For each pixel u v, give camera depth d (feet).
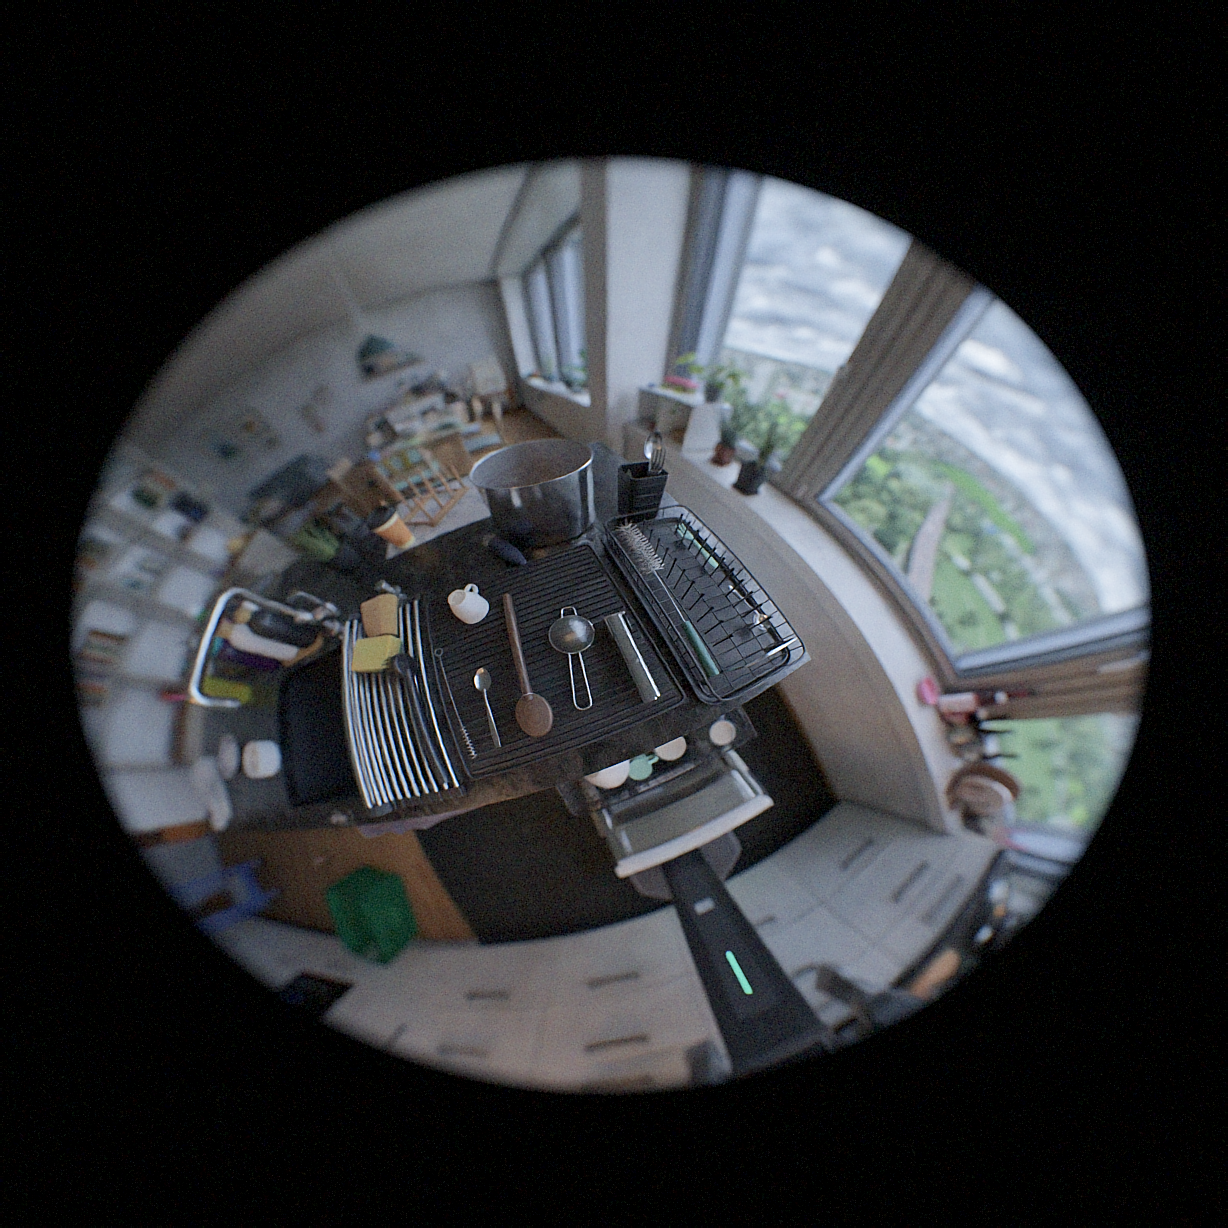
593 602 1.262
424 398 7.956
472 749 0.943
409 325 3.871
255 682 0.957
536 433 8.499
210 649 0.355
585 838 2.810
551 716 0.906
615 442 4.457
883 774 1.892
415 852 2.398
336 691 1.528
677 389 2.423
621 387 3.172
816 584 2.363
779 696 3.806
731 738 1.690
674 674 1.123
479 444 5.194
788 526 2.611
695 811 1.867
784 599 3.025
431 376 6.971
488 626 1.198
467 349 6.382
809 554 2.406
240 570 2.608
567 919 2.039
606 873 2.515
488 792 0.864
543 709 0.914
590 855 2.670
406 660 1.007
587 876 2.482
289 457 5.948
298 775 0.817
